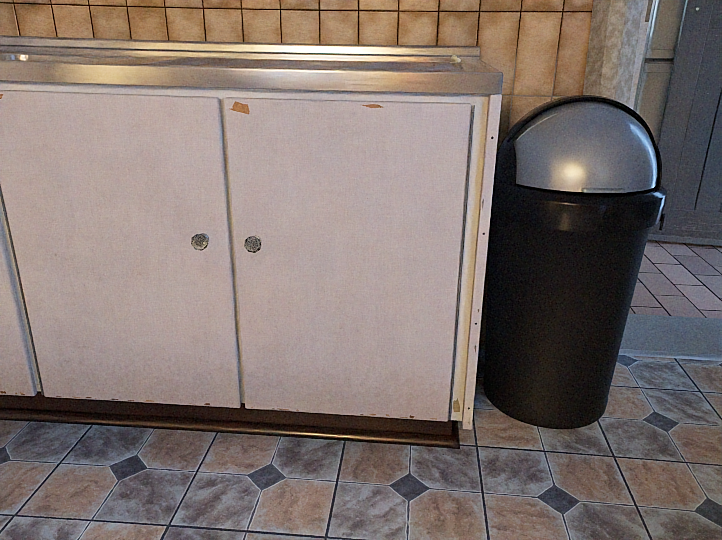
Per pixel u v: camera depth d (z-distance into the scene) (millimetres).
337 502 1222
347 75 1080
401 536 1144
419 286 1217
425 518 1186
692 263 2512
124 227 1231
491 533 1154
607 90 1487
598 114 1255
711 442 1423
